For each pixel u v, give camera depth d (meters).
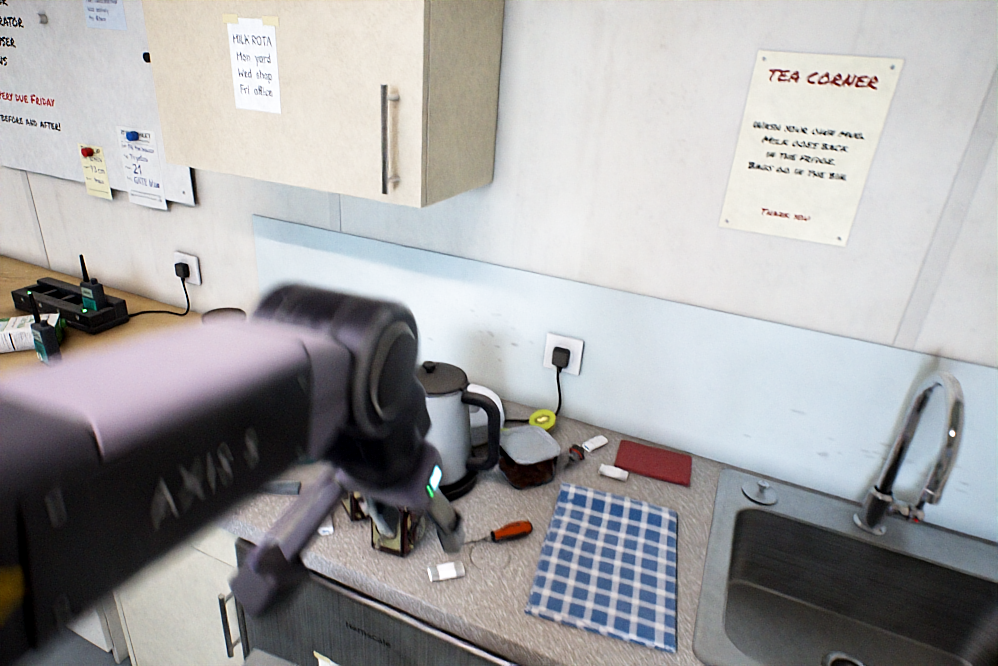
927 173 0.966
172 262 1.792
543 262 1.297
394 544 0.980
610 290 1.250
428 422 0.364
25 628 0.120
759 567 1.191
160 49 1.134
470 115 1.112
